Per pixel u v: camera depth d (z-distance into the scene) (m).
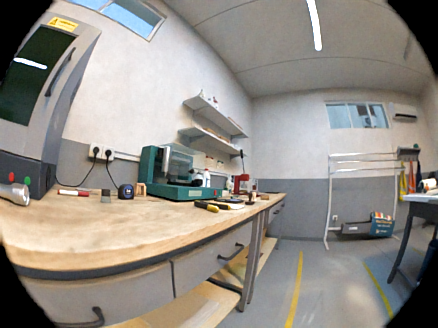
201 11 1.060
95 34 0.206
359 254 1.029
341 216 1.767
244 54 1.822
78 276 0.084
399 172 1.137
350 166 1.817
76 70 0.229
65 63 0.159
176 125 1.206
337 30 0.851
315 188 2.126
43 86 0.119
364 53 0.930
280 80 2.323
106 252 0.120
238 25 1.278
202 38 1.501
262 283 1.030
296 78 2.162
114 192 0.619
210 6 0.984
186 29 1.218
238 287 0.824
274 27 1.211
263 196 1.002
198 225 0.310
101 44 0.504
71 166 0.489
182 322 0.403
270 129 2.741
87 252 0.097
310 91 2.357
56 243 0.070
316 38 1.113
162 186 0.690
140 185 0.677
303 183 2.258
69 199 0.260
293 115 2.518
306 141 2.329
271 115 2.767
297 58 1.676
